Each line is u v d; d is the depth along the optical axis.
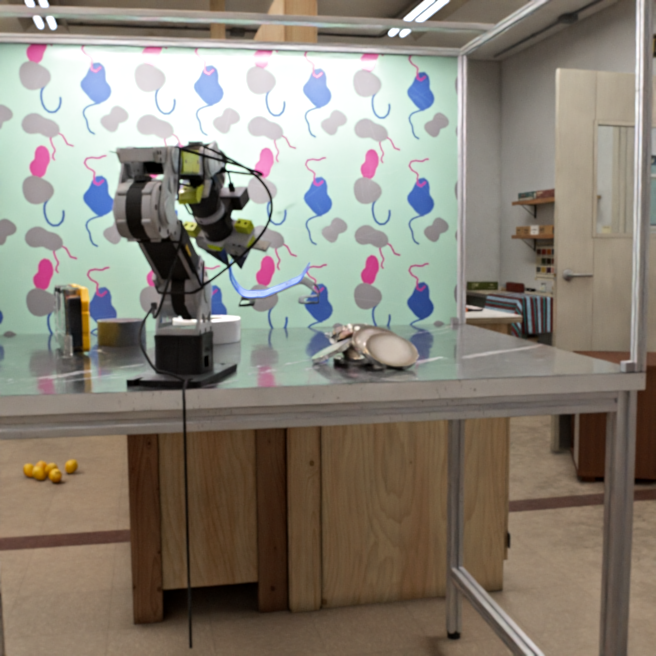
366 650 2.360
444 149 2.333
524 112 6.977
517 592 2.746
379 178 2.307
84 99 2.147
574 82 4.393
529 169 6.920
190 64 2.188
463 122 2.321
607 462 1.512
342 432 2.602
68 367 1.568
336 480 2.611
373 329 1.599
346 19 2.032
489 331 2.161
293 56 2.235
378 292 2.335
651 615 2.554
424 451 2.664
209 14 1.972
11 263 2.149
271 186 2.255
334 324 2.320
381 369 1.520
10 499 3.789
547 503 3.690
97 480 4.101
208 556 2.565
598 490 3.874
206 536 2.558
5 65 2.104
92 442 4.898
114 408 1.304
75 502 3.746
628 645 2.364
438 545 2.703
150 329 2.229
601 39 5.760
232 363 1.535
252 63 2.217
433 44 6.787
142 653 2.345
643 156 1.430
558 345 4.501
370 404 1.389
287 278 2.285
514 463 4.371
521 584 2.810
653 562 2.984
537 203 6.606
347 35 6.431
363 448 2.621
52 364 1.609
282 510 2.592
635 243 1.456
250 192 2.246
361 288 2.325
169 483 2.520
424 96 2.310
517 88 7.093
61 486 3.997
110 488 3.965
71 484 4.031
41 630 2.484
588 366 1.537
